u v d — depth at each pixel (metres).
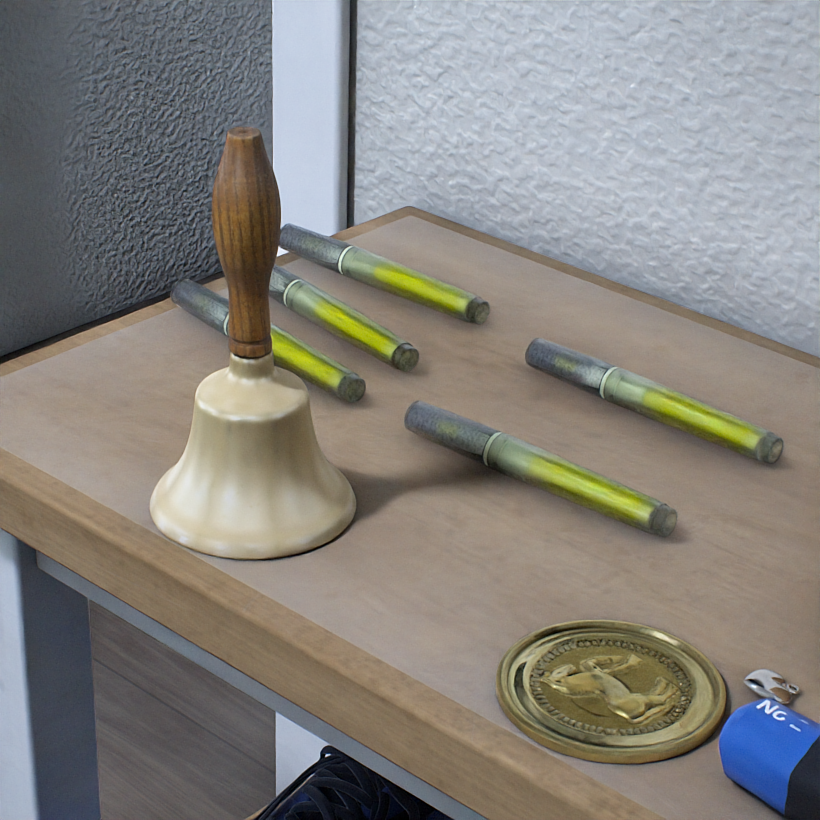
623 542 0.783
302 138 1.119
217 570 0.757
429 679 0.698
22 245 1.924
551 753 0.663
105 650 1.516
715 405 0.888
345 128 1.102
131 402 0.875
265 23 2.069
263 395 0.761
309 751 1.315
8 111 1.856
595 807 0.639
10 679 0.911
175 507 0.777
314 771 1.014
